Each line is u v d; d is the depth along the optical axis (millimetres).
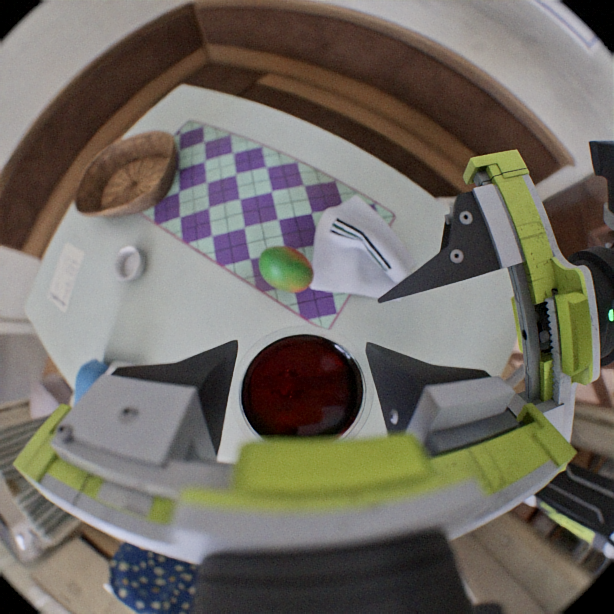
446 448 54
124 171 389
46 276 375
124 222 388
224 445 358
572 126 236
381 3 279
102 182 374
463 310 385
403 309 383
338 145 408
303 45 529
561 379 63
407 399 78
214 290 380
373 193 400
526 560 365
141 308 375
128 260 374
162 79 669
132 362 366
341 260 378
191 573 377
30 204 479
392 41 384
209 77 756
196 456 58
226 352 101
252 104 416
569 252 369
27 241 562
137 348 369
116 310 373
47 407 602
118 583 199
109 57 366
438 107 528
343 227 345
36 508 217
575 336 52
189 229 385
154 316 374
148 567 311
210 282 381
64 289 373
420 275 100
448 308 385
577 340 51
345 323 379
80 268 378
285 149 405
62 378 755
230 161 398
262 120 412
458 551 601
